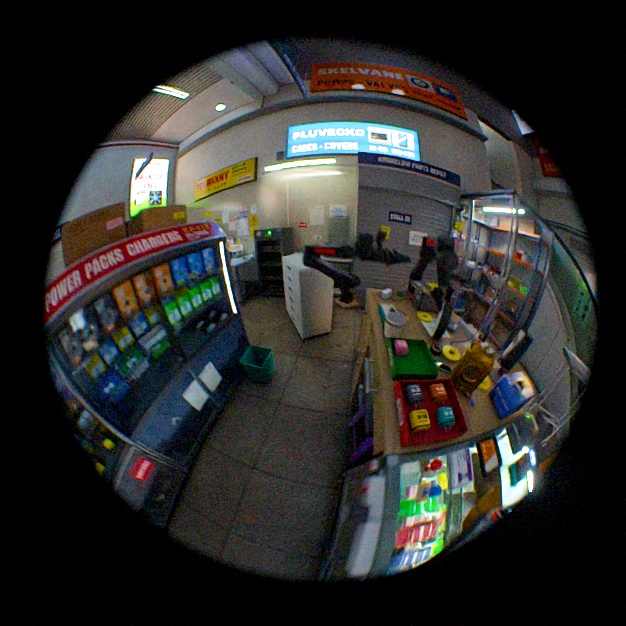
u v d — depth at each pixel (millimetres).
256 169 2146
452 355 427
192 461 525
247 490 475
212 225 871
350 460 733
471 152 1052
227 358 1118
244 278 3405
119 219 233
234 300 1203
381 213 1922
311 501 469
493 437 141
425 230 1884
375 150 1682
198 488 348
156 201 1966
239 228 2831
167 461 315
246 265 3235
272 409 1098
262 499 439
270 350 1363
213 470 532
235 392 1194
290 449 812
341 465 710
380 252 559
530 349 896
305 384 1346
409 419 275
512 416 154
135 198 1286
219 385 996
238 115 1338
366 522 81
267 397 1195
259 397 1186
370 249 592
